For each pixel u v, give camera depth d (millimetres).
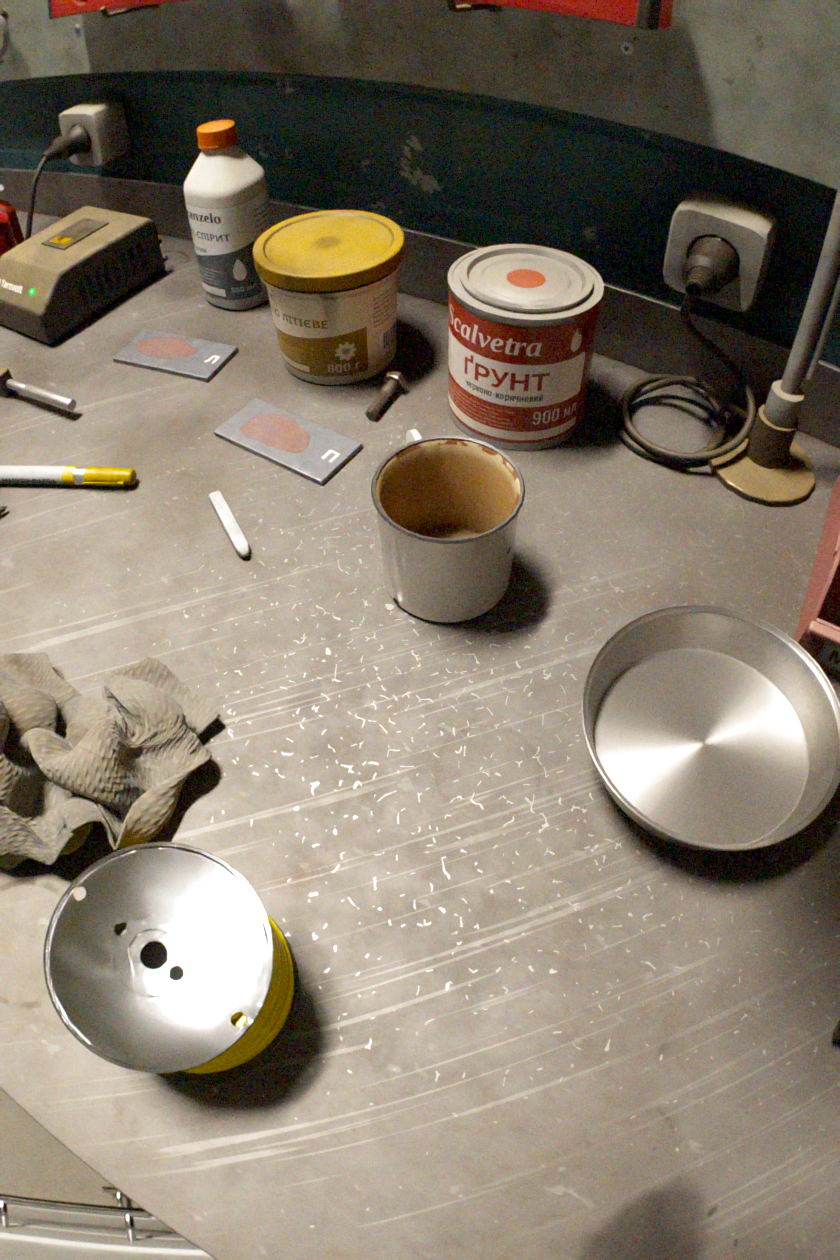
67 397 619
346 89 596
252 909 319
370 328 603
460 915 382
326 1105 324
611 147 522
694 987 352
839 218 408
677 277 530
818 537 529
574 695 458
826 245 427
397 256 569
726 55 393
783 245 504
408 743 443
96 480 568
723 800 401
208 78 651
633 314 613
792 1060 323
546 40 450
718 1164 294
